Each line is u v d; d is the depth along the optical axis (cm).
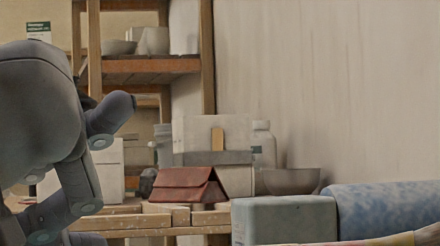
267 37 268.5
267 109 270.9
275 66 261.1
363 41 194.1
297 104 241.7
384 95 183.8
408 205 123.9
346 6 203.4
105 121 62.8
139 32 380.2
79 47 432.3
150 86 434.3
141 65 335.7
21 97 53.0
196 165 224.2
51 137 54.0
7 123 53.2
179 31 411.6
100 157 213.0
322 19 219.7
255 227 119.7
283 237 120.2
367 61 192.2
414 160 170.4
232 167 226.5
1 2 605.1
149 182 240.3
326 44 217.5
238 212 125.2
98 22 333.1
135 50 379.6
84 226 158.1
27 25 607.3
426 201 124.6
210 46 339.7
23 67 53.1
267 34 268.3
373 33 188.4
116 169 213.5
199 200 176.8
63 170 57.3
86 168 57.8
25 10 607.6
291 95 246.8
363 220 122.1
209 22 340.0
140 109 618.3
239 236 124.8
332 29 213.0
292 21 243.7
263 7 271.7
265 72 271.8
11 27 605.7
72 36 432.0
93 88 331.9
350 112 203.2
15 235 51.8
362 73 195.3
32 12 608.4
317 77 224.9
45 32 609.2
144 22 620.8
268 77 268.8
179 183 183.7
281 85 255.8
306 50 232.8
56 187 211.0
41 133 53.8
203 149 225.4
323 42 219.6
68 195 60.2
